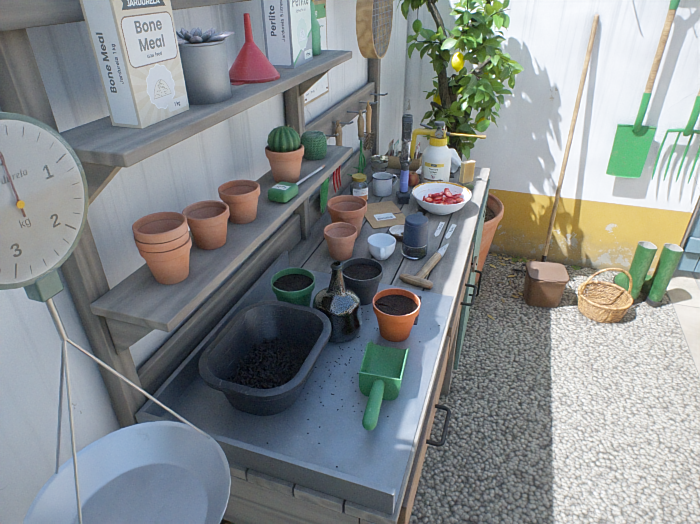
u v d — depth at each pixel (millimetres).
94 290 822
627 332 2576
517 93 2760
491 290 2918
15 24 606
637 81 2542
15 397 771
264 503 954
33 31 702
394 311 1210
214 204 990
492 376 2308
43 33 716
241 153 1295
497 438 2006
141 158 655
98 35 663
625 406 2146
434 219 1831
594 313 2632
